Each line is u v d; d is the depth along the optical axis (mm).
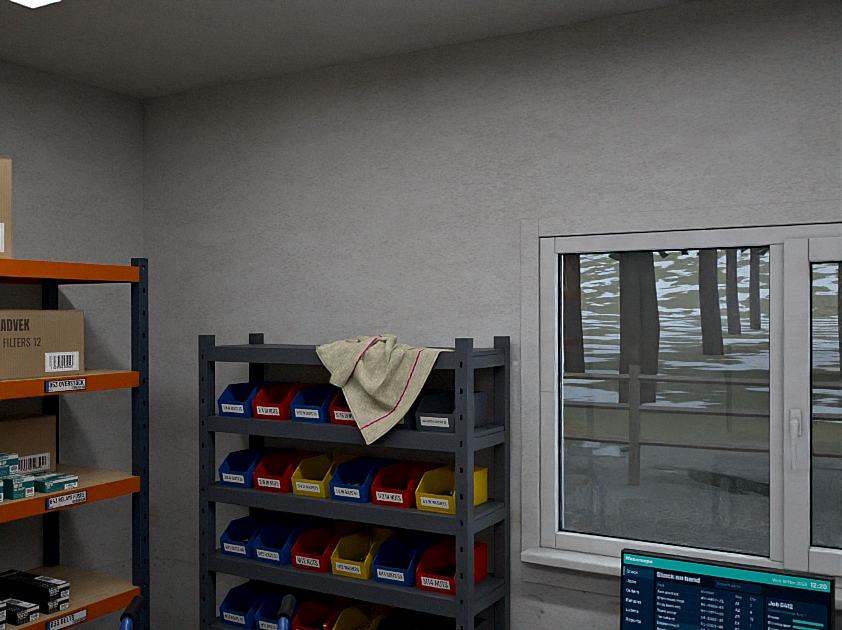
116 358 3479
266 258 3274
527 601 2754
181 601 3503
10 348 2549
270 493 2870
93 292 3382
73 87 3302
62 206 3260
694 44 2488
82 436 3338
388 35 2781
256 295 3300
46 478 2689
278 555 2875
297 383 3114
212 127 3406
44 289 3147
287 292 3226
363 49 2927
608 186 2616
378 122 3023
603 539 2626
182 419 3495
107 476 2909
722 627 2277
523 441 2745
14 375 2560
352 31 2741
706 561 2310
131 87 3408
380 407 2651
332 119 3120
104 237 3428
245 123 3322
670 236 2520
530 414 2733
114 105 3470
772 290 2383
